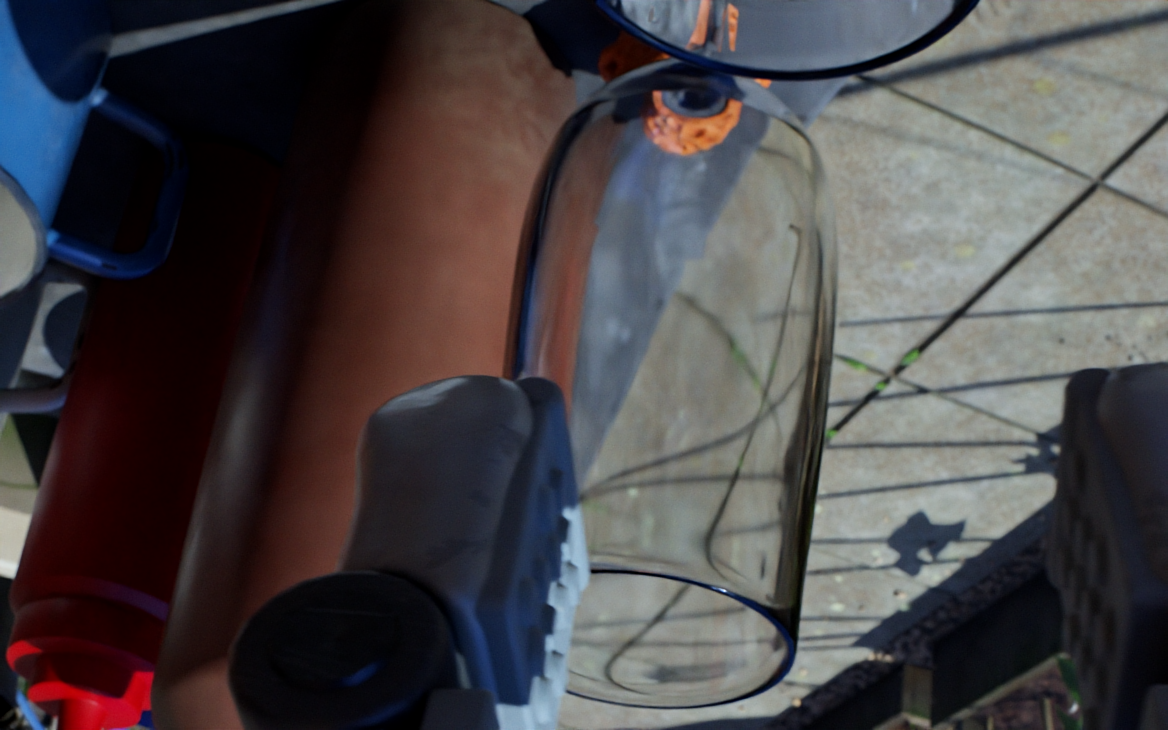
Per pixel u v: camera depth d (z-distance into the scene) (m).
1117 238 1.739
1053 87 1.546
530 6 0.424
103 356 0.462
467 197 0.398
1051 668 2.396
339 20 0.432
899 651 2.777
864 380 2.081
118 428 0.450
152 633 0.441
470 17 0.417
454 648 0.097
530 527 0.102
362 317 0.380
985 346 1.971
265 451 0.371
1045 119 1.591
